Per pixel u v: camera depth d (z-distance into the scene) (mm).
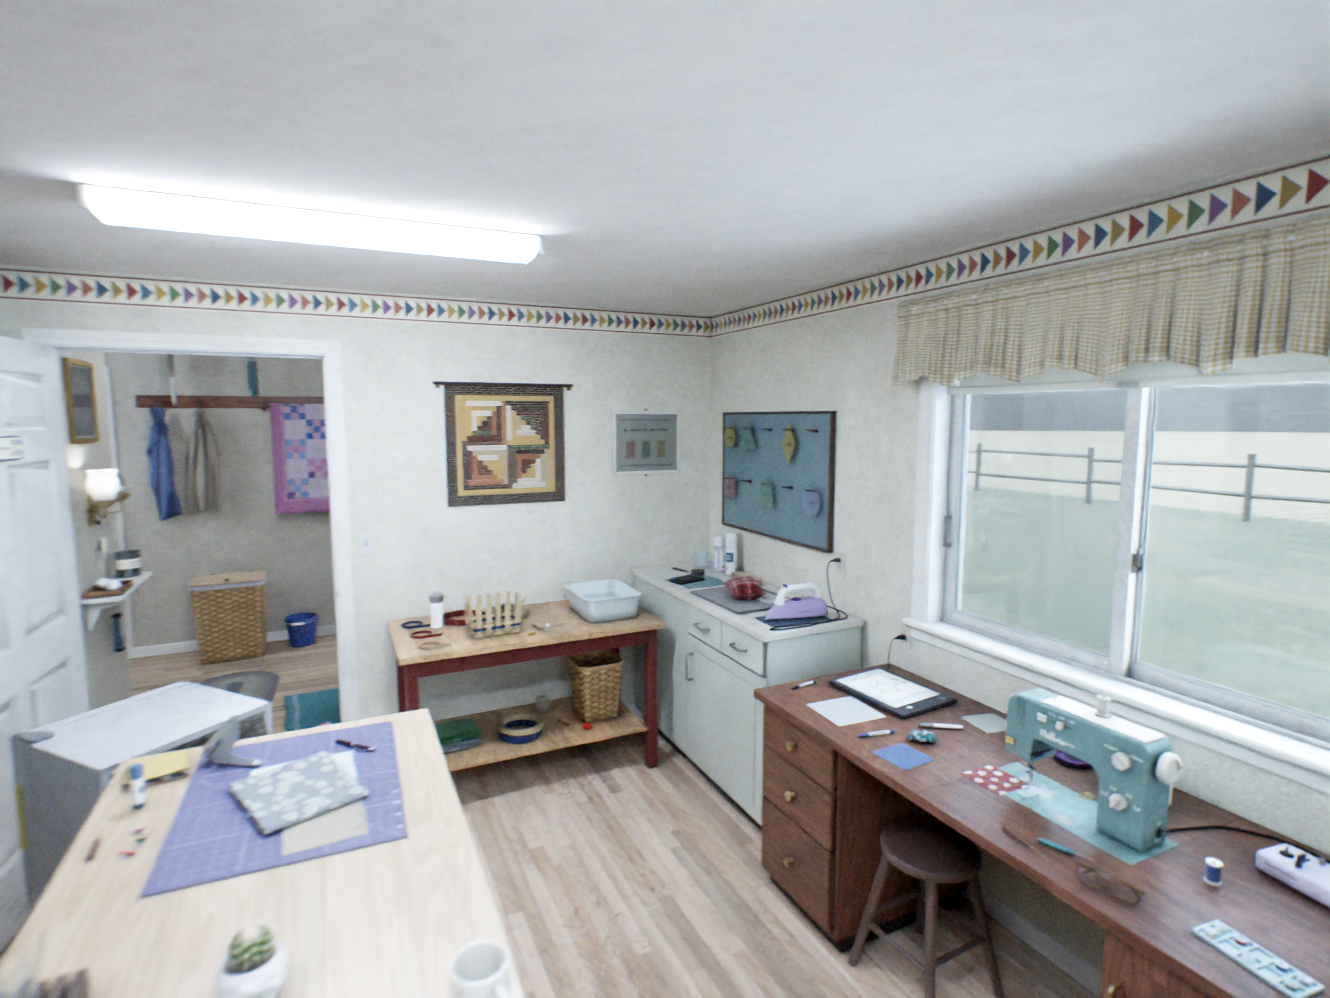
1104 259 2040
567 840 2946
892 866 2373
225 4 1020
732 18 1057
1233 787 1806
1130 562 2091
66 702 2821
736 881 2684
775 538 3576
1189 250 1760
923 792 1889
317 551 5654
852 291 3015
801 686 2620
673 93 1302
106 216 1878
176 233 2289
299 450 5434
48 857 1979
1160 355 1835
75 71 1218
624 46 1136
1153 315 1851
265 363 5373
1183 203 1847
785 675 2877
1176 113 1388
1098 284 1983
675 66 1201
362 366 3354
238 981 1003
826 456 3188
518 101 1334
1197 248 1755
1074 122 1431
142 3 1018
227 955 1010
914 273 2695
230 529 5380
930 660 2714
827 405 3202
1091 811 1798
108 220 1914
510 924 2457
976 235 2320
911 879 2419
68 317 2868
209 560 5341
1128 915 1423
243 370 5316
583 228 2231
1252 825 1736
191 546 5282
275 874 1335
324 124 1438
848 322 3048
